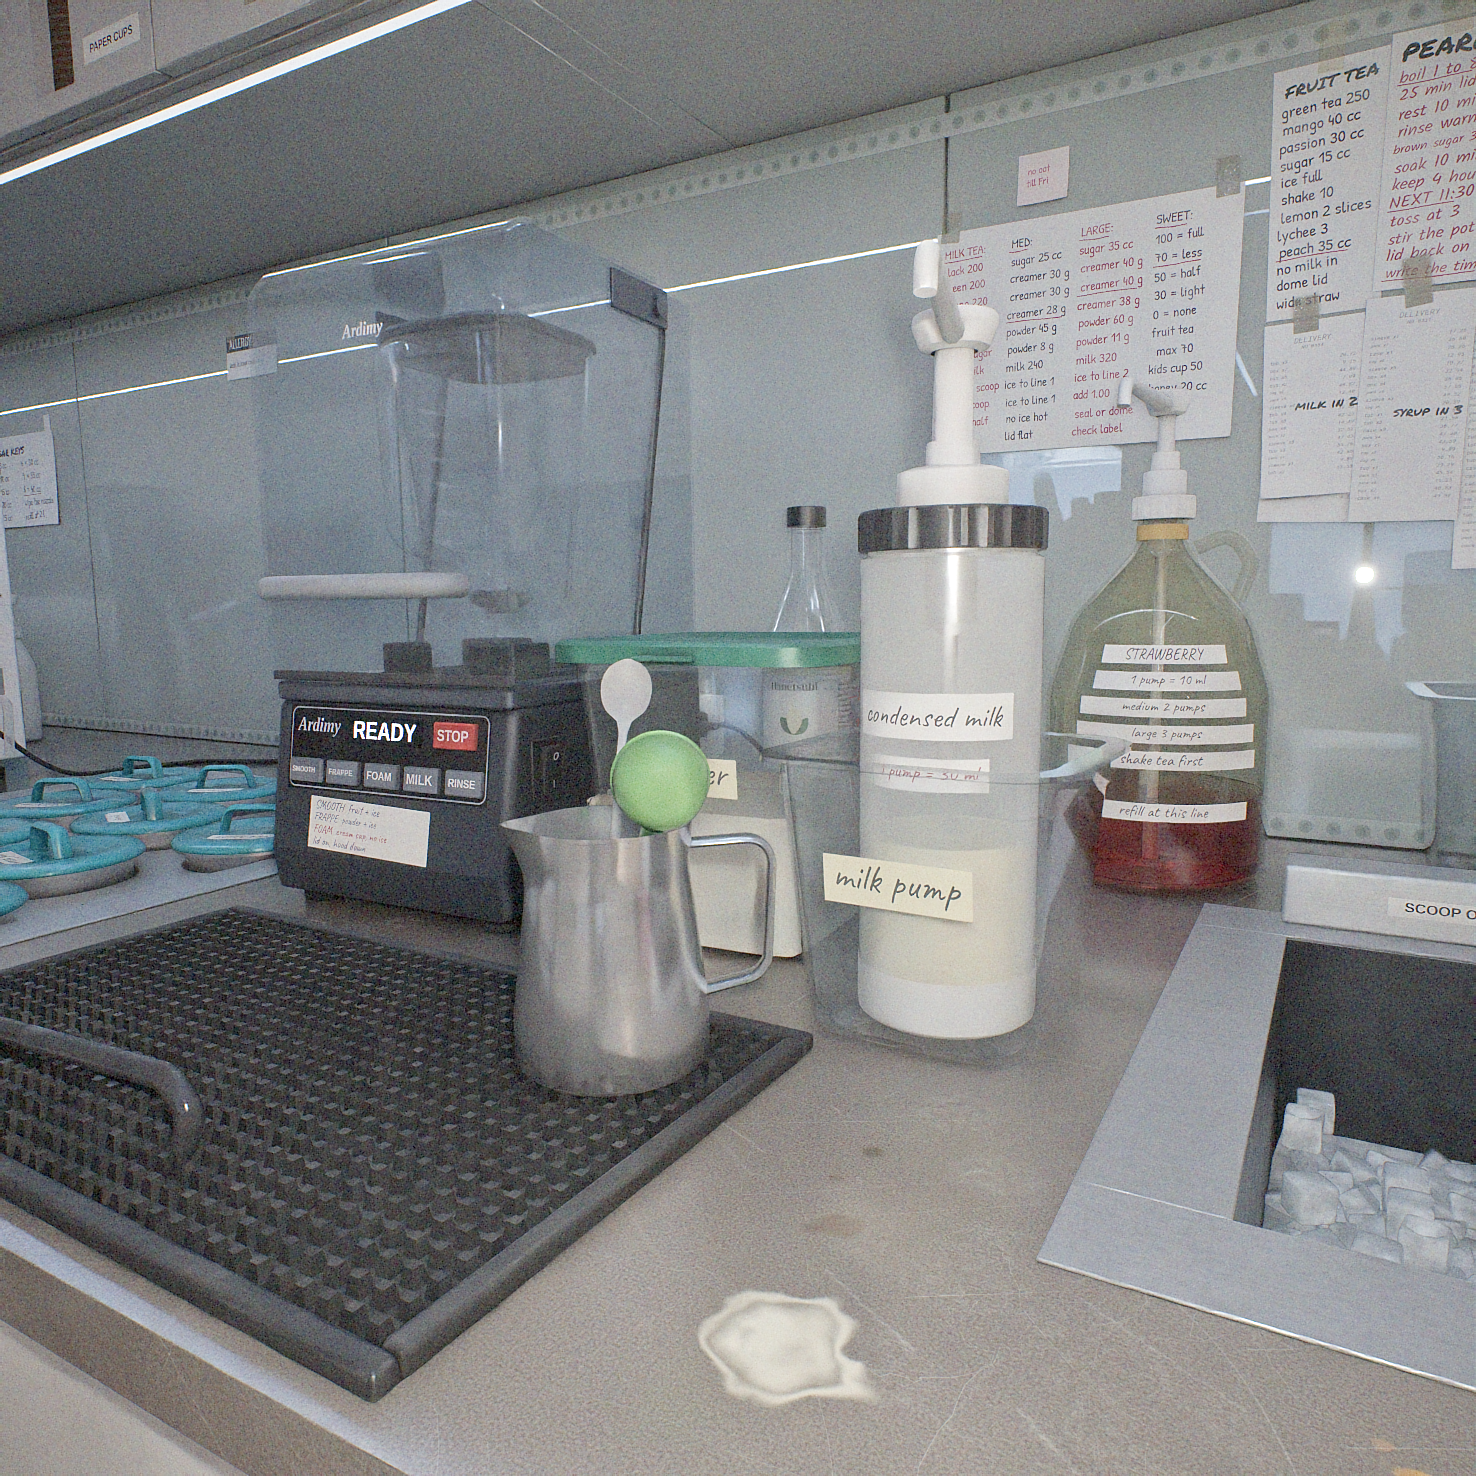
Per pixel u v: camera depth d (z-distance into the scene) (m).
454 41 0.929
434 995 0.584
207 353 1.631
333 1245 0.357
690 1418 0.288
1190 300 0.946
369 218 1.353
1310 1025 0.682
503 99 1.037
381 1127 0.430
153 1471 0.374
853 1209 0.385
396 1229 0.361
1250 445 0.937
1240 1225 0.370
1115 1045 0.523
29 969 0.622
